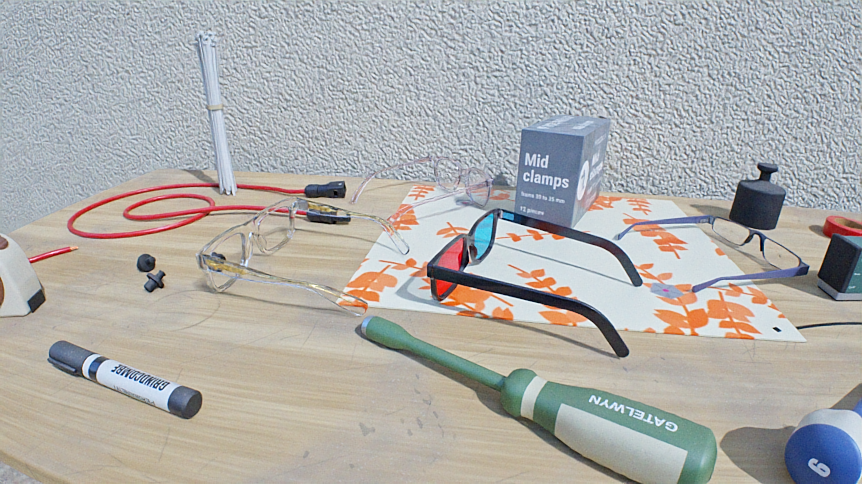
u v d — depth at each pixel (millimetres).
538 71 635
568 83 636
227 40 679
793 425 236
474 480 212
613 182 685
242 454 221
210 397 258
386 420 247
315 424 242
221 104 559
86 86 746
